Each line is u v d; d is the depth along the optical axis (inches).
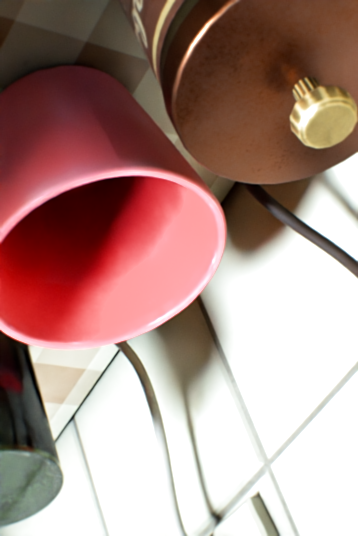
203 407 21.89
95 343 18.46
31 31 17.72
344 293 18.77
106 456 24.93
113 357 25.39
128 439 24.20
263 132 14.52
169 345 23.37
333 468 18.22
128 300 18.86
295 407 19.39
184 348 22.85
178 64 13.43
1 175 16.53
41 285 18.73
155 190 19.19
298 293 19.87
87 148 16.02
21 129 16.97
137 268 19.10
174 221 18.70
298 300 19.83
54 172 15.72
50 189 15.48
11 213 15.66
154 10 14.39
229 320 21.60
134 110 17.58
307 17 13.28
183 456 22.21
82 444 26.12
